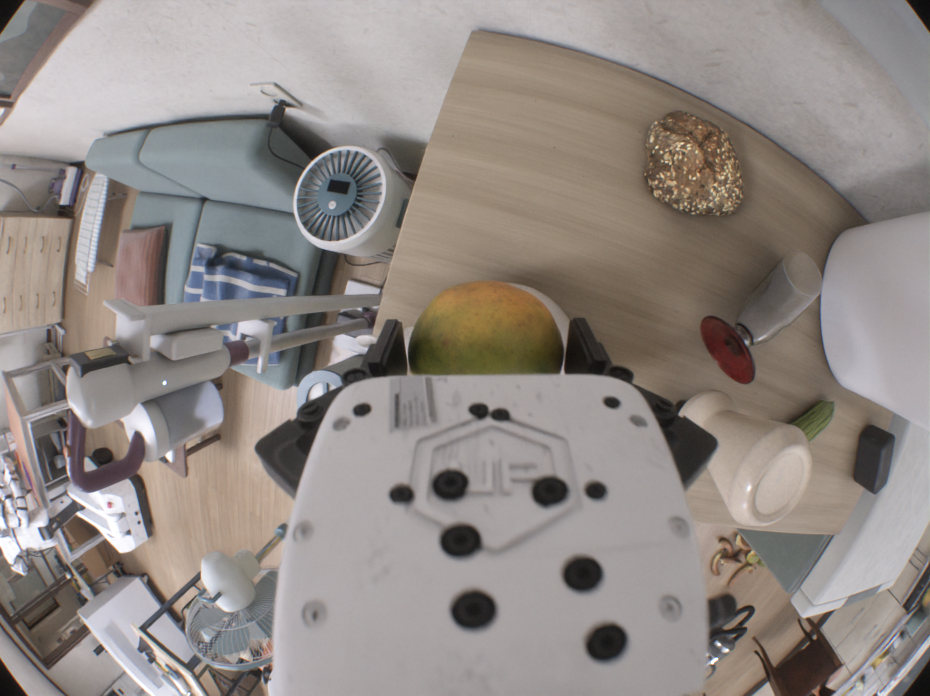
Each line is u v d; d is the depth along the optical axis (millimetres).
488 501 75
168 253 1126
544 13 249
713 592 1241
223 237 1081
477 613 52
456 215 329
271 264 1039
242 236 1070
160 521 1645
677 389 325
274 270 1038
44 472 1457
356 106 607
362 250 794
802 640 1202
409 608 53
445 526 69
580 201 313
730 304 306
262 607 639
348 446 89
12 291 951
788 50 136
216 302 465
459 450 88
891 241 157
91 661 1202
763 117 249
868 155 163
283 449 115
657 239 308
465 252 333
